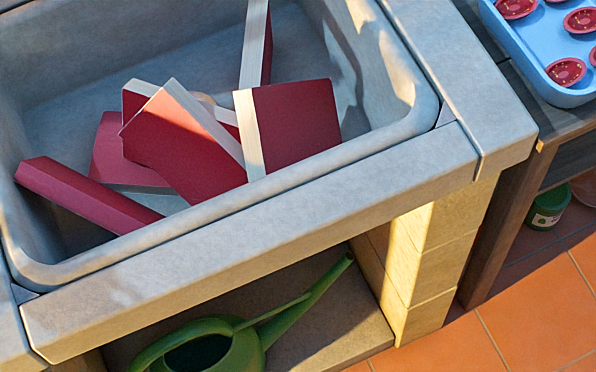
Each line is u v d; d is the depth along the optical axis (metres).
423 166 0.883
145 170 1.061
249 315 1.636
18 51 1.049
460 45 0.954
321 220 0.860
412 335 1.611
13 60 1.057
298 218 0.862
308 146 0.999
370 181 0.878
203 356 1.597
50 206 1.063
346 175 0.882
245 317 1.634
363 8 0.989
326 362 1.585
